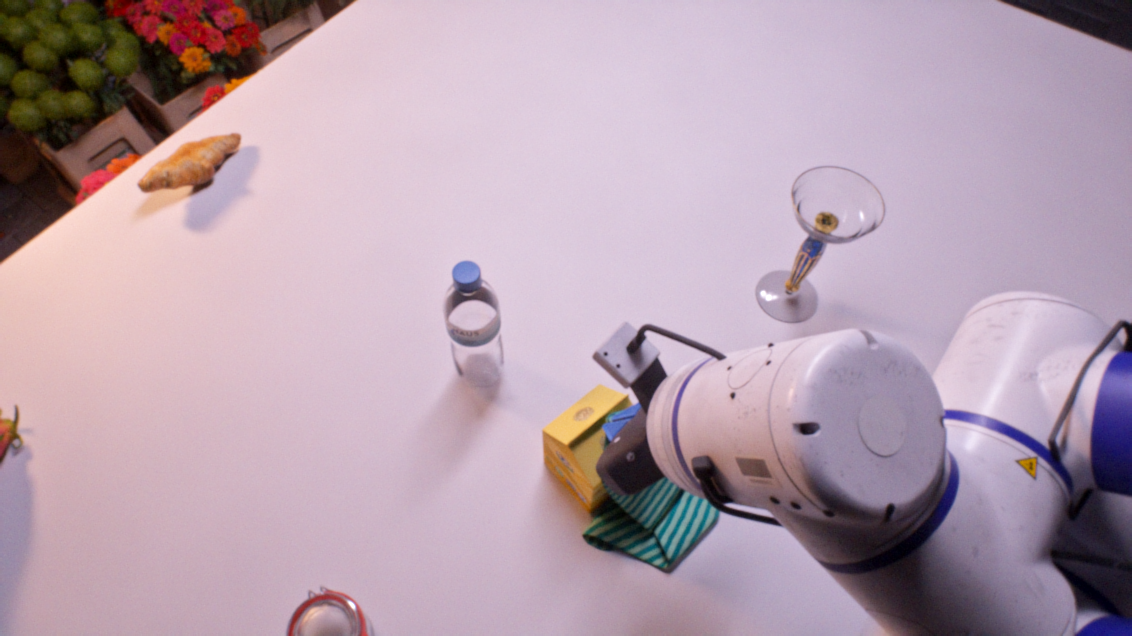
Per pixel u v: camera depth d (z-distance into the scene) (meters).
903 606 0.368
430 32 1.185
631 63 1.140
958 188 0.997
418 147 1.045
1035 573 0.368
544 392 0.835
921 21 1.195
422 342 0.872
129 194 1.002
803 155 1.032
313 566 0.732
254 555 0.738
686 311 0.893
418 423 0.816
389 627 0.701
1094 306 0.892
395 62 1.145
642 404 0.519
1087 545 0.466
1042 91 1.103
